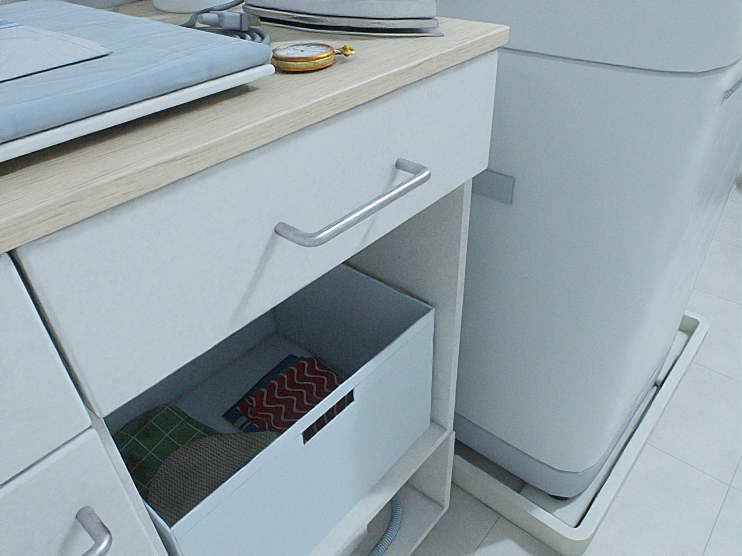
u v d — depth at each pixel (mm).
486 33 504
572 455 929
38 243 274
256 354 1015
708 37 539
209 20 487
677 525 1008
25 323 283
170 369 368
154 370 358
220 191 346
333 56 431
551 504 1014
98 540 336
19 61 343
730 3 524
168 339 357
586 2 577
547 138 679
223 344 968
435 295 741
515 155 720
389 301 787
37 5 525
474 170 586
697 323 1367
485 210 793
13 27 421
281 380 928
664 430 1177
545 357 849
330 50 429
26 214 260
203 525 528
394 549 934
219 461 807
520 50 653
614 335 770
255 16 584
